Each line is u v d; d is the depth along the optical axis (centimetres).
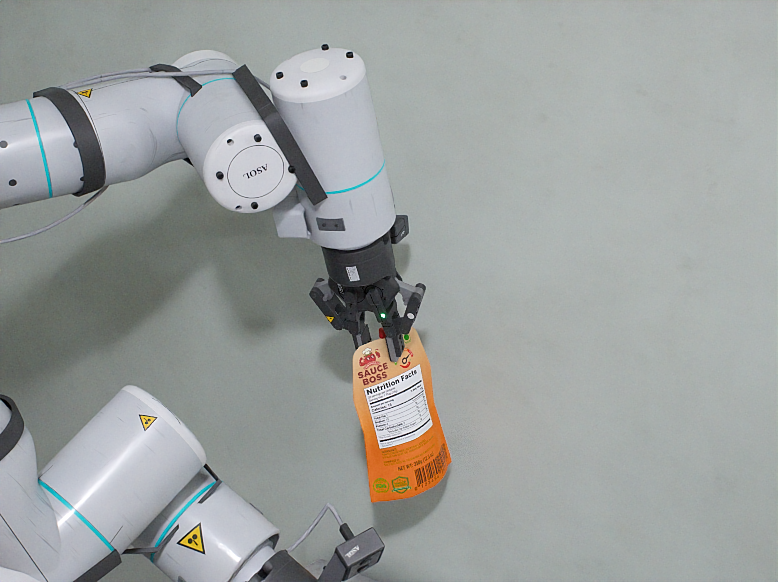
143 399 122.5
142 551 126.5
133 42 200.7
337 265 152.9
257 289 194.1
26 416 234.5
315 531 195.7
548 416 166.9
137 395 123.0
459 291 171.8
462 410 175.0
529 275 164.8
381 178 147.7
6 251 229.4
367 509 188.6
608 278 158.1
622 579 164.5
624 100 152.6
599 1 152.3
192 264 201.5
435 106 168.9
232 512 129.0
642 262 155.0
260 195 142.3
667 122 149.9
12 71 219.6
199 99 145.3
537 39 158.2
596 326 160.3
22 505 113.8
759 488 151.0
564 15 155.4
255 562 128.4
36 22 213.6
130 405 122.5
